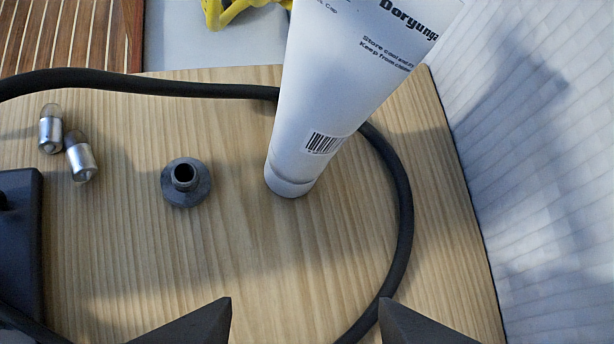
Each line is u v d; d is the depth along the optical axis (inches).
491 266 10.40
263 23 27.23
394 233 10.17
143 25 25.36
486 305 9.93
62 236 8.63
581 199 7.37
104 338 8.05
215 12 18.35
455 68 11.17
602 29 6.32
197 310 4.41
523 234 9.16
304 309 9.12
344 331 9.10
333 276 9.51
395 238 10.13
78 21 44.77
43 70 6.00
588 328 7.15
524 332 9.14
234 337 8.62
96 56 43.50
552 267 8.25
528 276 9.02
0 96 5.50
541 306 8.58
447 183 10.97
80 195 9.04
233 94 9.99
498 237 10.08
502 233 9.92
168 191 9.24
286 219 9.80
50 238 8.55
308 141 7.48
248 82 10.94
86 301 8.25
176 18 26.16
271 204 9.86
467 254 10.34
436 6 4.57
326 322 9.10
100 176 9.30
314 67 6.29
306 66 6.38
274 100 10.62
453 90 11.40
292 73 6.69
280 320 8.94
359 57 5.76
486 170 10.37
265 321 8.87
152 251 8.94
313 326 9.02
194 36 25.87
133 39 23.64
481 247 10.48
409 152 11.09
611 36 6.15
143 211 9.22
